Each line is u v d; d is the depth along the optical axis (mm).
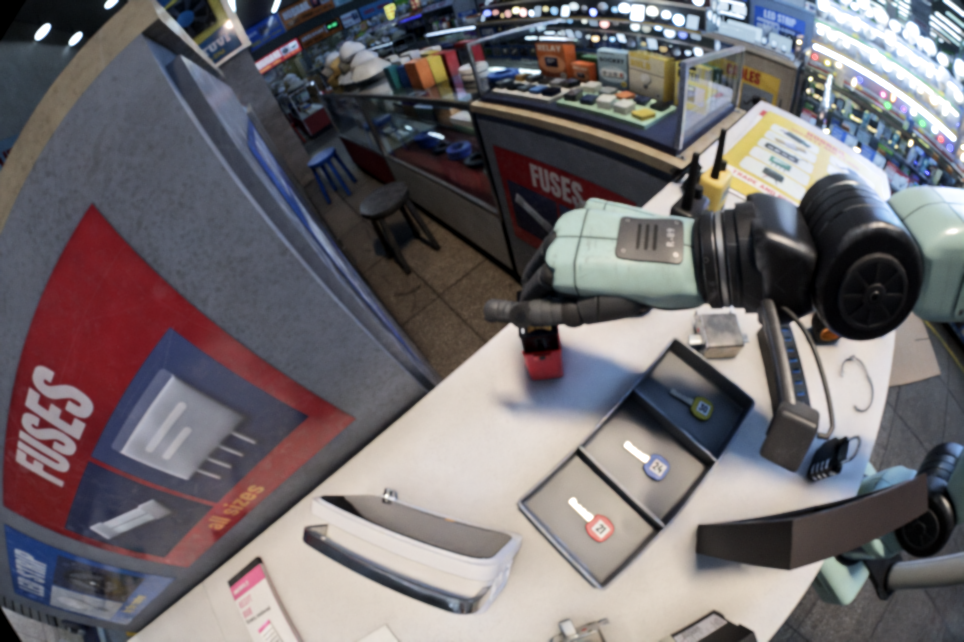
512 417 349
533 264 229
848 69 694
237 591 260
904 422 655
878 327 83
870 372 233
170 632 199
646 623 197
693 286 160
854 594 155
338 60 1825
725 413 285
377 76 1681
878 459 667
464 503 308
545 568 255
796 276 112
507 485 309
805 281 109
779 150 494
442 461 338
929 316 57
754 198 138
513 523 287
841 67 712
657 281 167
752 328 327
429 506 312
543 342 298
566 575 246
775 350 118
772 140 518
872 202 73
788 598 153
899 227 58
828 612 431
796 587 156
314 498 219
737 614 169
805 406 99
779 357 115
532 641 213
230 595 263
